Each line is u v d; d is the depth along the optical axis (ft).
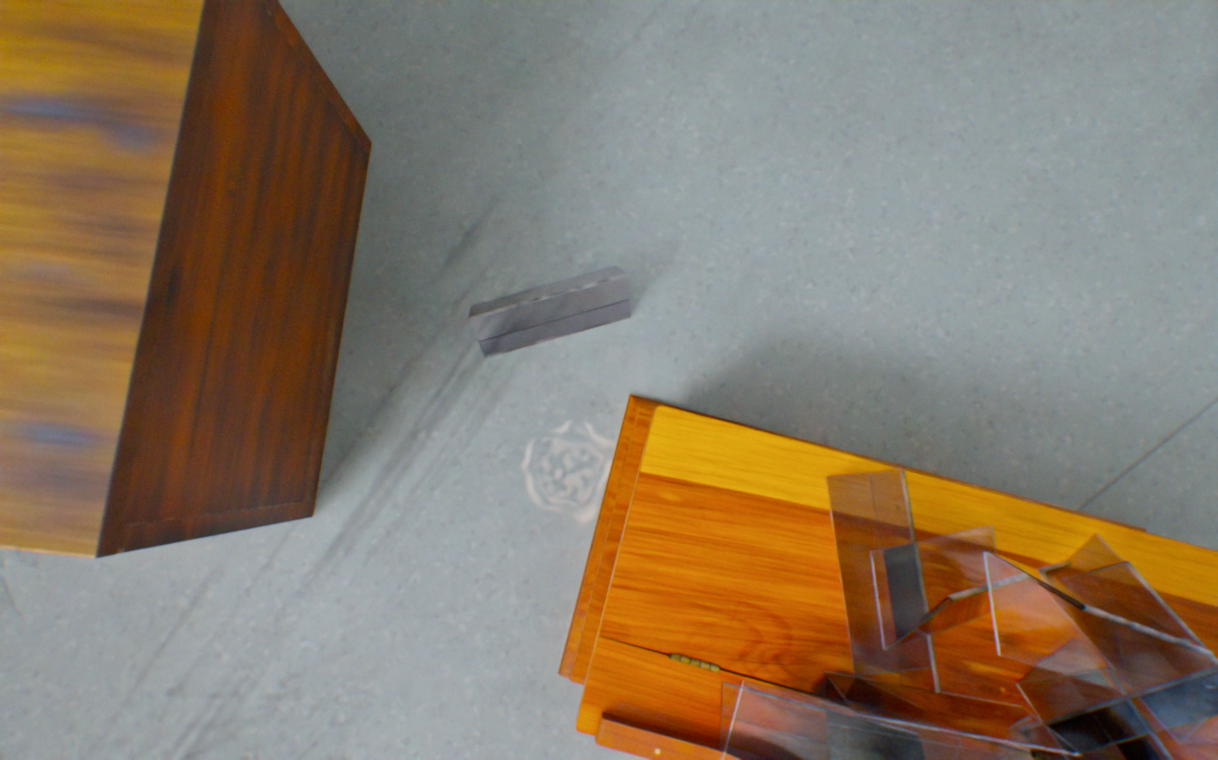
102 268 1.187
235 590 2.014
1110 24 2.255
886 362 2.111
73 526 1.133
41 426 1.153
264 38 1.477
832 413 2.090
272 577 2.020
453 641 2.000
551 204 2.167
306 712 1.973
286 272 1.696
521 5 2.251
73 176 1.207
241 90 1.410
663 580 1.628
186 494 1.371
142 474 1.228
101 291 1.182
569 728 1.972
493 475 2.060
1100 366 2.113
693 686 1.598
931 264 2.150
